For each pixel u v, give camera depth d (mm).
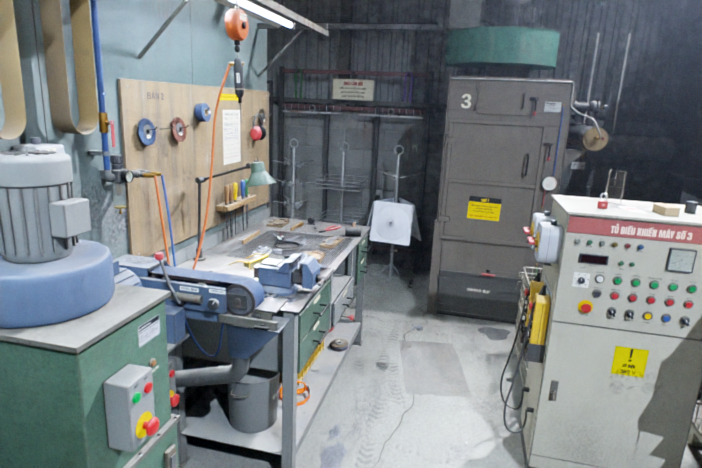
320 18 4986
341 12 4806
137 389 1113
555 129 3580
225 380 1783
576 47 4495
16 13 1468
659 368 2065
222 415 2396
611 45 4441
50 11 1506
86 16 1615
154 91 2115
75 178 1755
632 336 2060
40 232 1085
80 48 1647
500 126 3653
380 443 2510
